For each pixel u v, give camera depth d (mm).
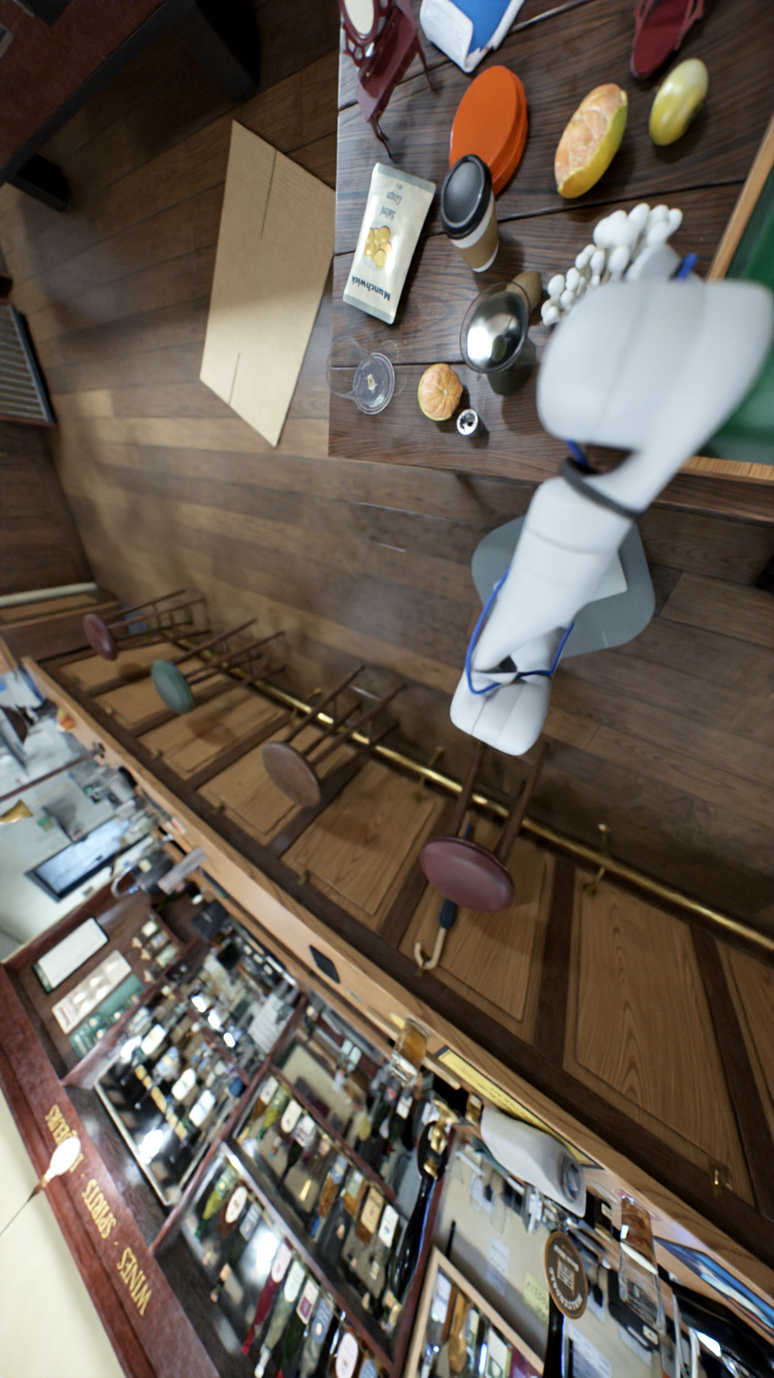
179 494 2084
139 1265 1246
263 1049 1993
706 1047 957
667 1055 927
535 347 433
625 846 1466
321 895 1231
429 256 446
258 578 2015
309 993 2063
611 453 442
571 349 148
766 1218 685
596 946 1180
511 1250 1477
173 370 1671
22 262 1949
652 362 138
